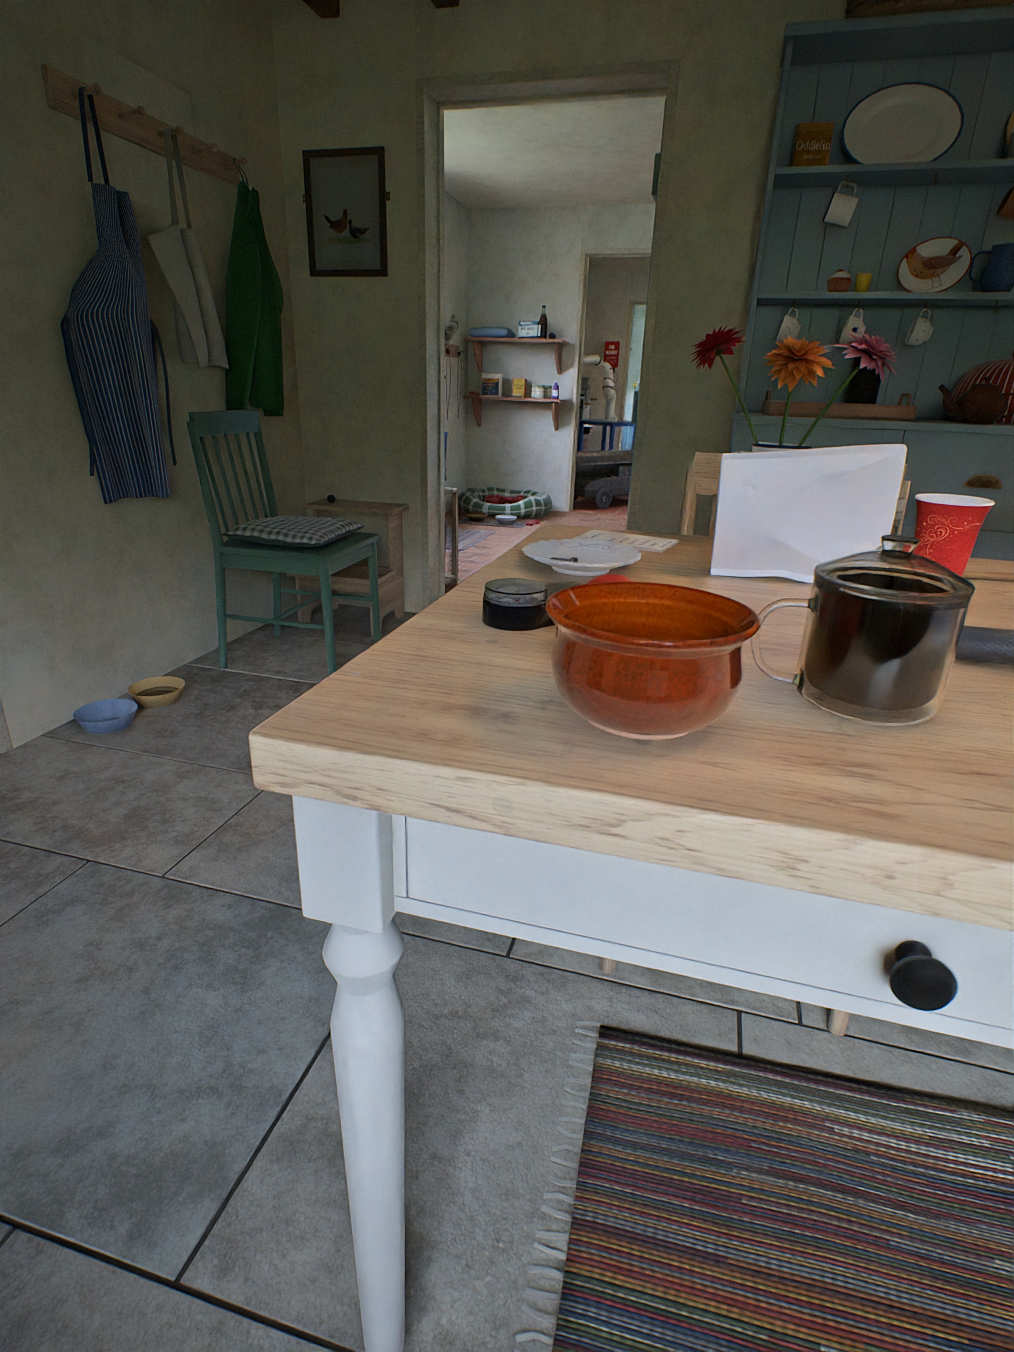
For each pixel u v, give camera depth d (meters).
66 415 2.028
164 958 1.298
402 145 2.673
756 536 0.853
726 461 0.848
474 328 5.748
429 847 0.495
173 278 2.243
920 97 2.215
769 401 2.242
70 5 1.883
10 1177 0.936
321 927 1.385
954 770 0.442
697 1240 0.886
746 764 0.440
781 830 0.379
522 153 4.296
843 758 0.452
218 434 2.452
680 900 0.455
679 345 2.656
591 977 1.297
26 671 2.009
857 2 2.000
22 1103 1.031
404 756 0.435
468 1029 1.176
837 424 2.192
